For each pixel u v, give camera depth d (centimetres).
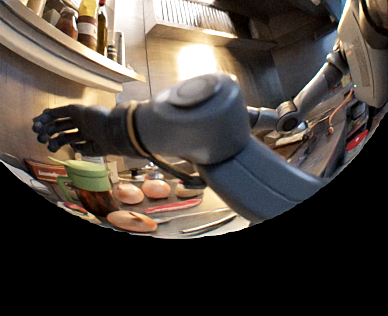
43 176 15.7
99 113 14.3
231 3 168.2
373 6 11.4
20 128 26.1
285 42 191.2
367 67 14.3
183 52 125.0
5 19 28.8
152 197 24.7
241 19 175.7
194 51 130.9
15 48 31.4
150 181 29.9
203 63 128.6
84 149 15.2
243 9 175.3
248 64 156.1
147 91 94.3
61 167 27.3
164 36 121.4
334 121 80.2
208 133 10.6
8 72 33.3
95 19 61.2
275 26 206.5
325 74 37.0
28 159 18.9
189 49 129.5
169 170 12.4
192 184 11.5
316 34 167.0
